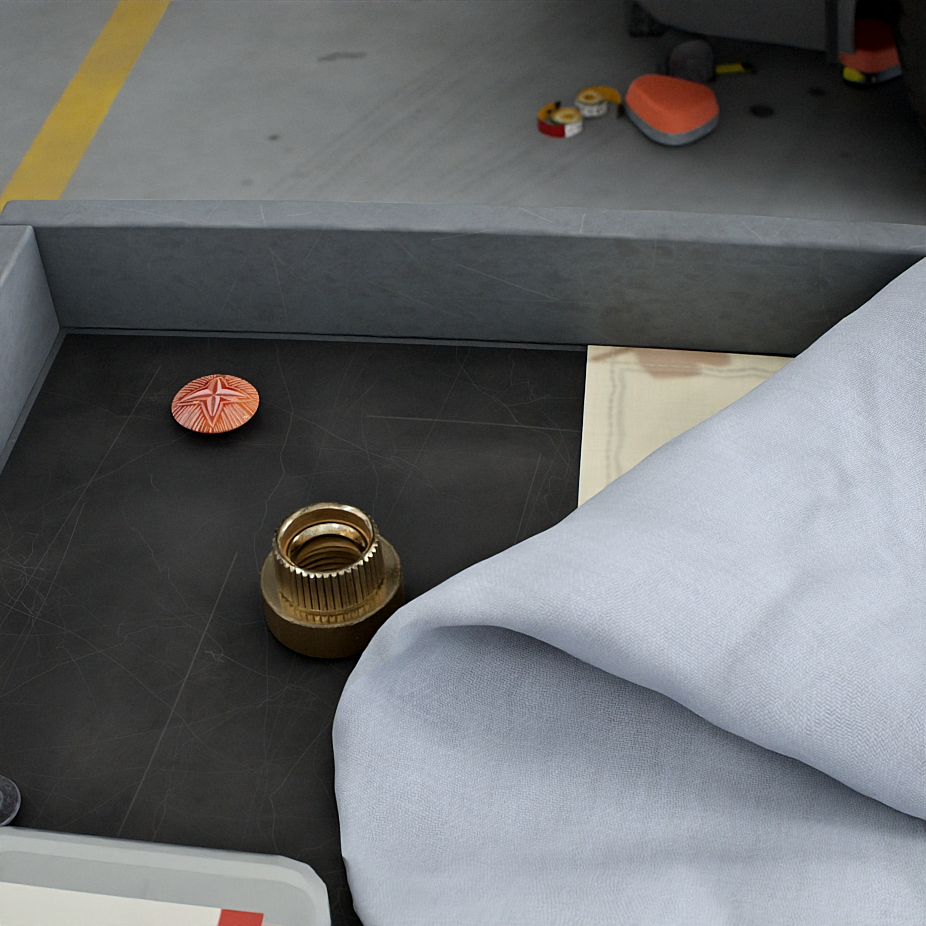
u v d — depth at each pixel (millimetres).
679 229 353
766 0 1640
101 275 390
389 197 1941
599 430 357
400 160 2001
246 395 368
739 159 1940
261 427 370
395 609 316
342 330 390
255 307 389
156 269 385
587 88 2059
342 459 359
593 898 252
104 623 330
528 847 276
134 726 310
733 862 263
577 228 357
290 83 2177
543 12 2269
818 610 270
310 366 384
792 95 2045
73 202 385
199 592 334
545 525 339
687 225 354
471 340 386
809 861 260
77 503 358
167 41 2311
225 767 301
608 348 378
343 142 2046
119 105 2181
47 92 2234
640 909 246
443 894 261
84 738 309
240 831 290
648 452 351
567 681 303
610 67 2133
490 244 362
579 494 343
